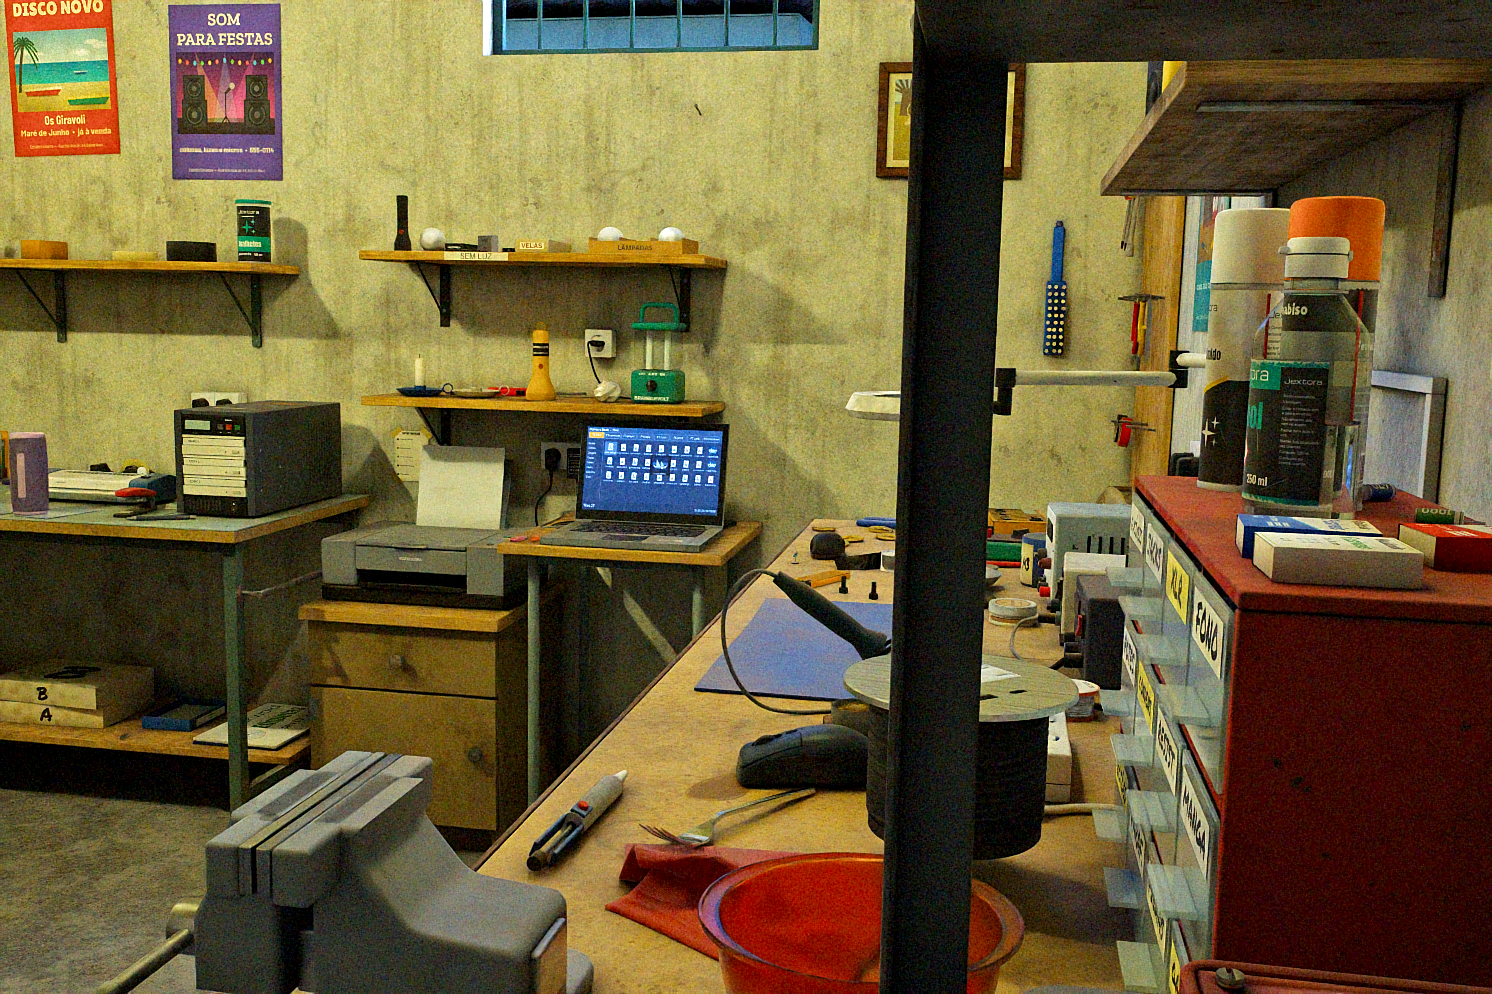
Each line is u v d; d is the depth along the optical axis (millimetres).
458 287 3271
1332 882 541
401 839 693
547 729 3255
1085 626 1388
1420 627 523
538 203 3208
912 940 490
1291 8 360
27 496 2888
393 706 2953
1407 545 562
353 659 2957
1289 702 536
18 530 2871
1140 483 913
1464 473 926
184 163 3362
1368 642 527
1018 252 3017
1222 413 861
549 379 3087
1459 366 946
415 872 685
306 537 3428
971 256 456
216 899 669
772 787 1084
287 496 3056
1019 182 2998
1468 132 949
